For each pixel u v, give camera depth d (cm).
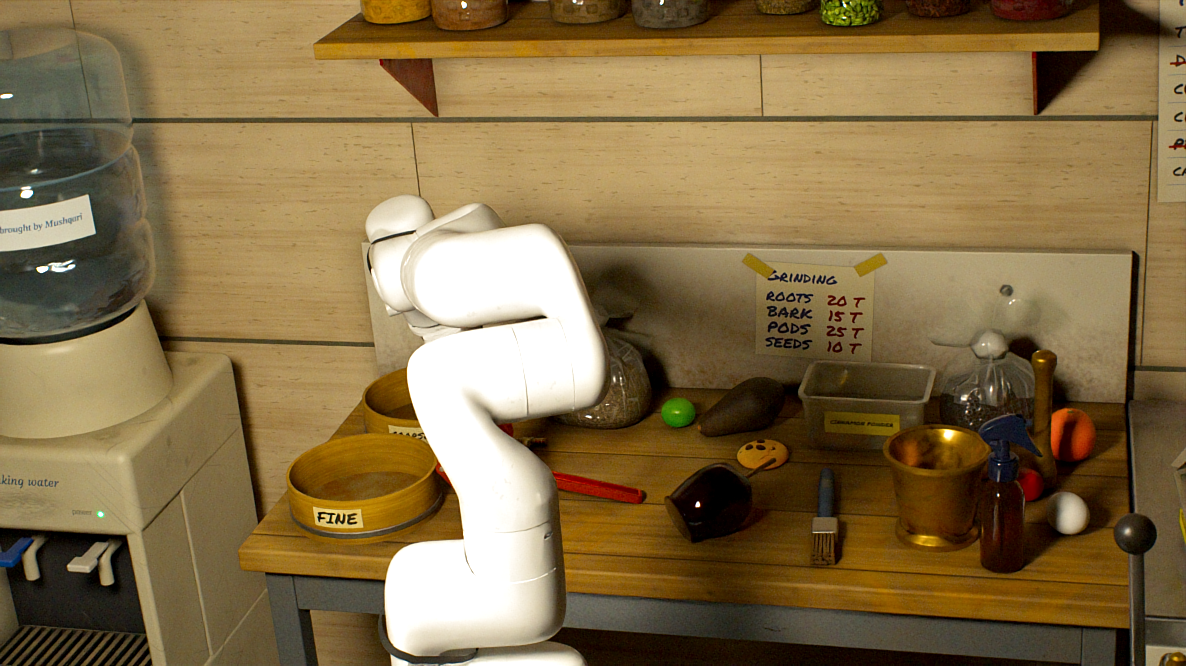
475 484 151.0
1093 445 214.0
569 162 235.6
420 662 157.7
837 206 229.1
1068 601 187.5
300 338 256.3
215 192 250.2
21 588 250.0
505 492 151.0
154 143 249.4
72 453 225.0
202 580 244.0
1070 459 213.8
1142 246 221.7
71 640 247.4
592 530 208.7
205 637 245.7
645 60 227.6
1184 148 215.4
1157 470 211.6
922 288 228.6
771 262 232.1
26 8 245.9
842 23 202.9
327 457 223.0
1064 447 212.9
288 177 246.5
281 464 265.7
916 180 225.3
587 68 229.9
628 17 215.7
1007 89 218.1
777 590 195.3
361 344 254.4
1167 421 222.9
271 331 257.0
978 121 220.5
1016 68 216.8
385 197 244.1
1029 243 225.0
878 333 232.5
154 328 240.4
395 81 237.0
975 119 220.6
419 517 211.8
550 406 155.3
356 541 209.6
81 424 229.1
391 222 191.5
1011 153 221.0
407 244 186.3
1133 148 217.2
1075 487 209.4
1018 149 220.6
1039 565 194.2
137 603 246.0
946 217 226.2
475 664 161.1
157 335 261.9
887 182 226.3
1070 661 192.6
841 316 232.7
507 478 150.7
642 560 201.5
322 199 246.6
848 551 200.0
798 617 198.6
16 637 249.2
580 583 201.1
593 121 232.7
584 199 237.2
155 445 230.0
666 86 228.3
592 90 230.9
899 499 199.2
